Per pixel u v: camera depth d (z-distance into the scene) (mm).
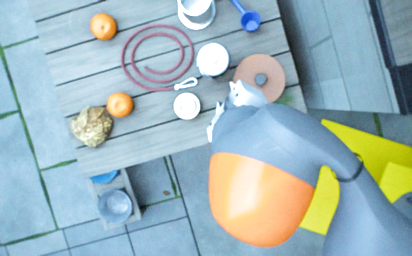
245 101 575
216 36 1015
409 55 544
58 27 1033
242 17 973
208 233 1699
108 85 1037
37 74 1692
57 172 1717
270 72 865
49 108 1700
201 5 1000
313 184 418
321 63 966
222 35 1027
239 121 480
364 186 406
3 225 1749
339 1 739
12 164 1727
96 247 1731
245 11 973
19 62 1693
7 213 1744
